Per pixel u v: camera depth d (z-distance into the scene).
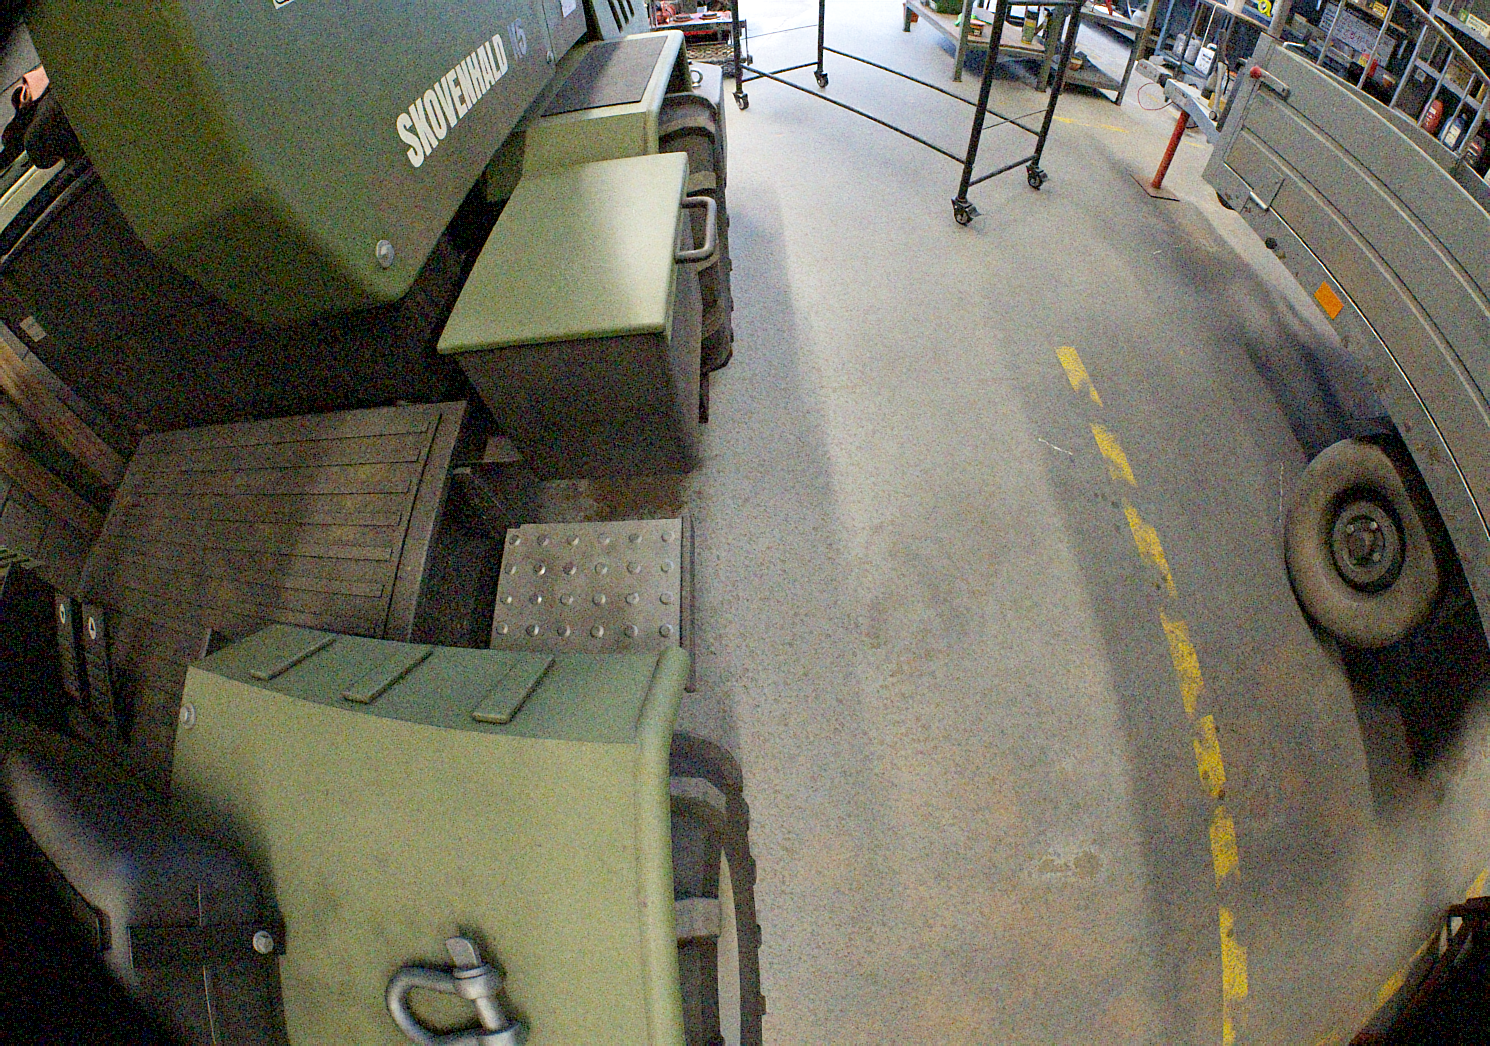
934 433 1.143
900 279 1.440
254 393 0.551
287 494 0.490
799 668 0.866
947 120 2.115
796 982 0.551
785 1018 0.511
